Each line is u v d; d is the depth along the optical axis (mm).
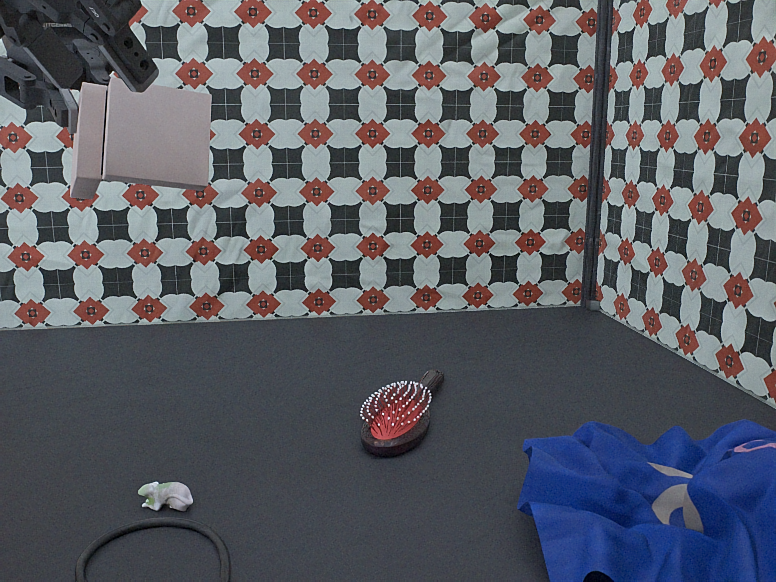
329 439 691
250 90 1048
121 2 361
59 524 533
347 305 1151
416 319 1133
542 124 1136
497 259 1176
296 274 1125
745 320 808
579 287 1214
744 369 812
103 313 1087
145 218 1065
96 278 1073
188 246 1086
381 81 1077
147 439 688
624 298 1100
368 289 1151
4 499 568
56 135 1016
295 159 1083
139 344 998
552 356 946
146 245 1075
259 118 1060
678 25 916
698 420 731
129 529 522
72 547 503
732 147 819
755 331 790
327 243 1122
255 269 1112
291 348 982
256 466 634
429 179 1126
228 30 1023
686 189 918
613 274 1133
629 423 725
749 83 782
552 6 1094
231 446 674
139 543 511
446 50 1083
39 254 1050
